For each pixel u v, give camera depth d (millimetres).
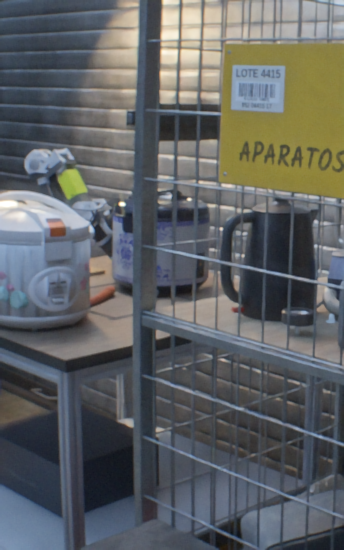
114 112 3445
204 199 3181
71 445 1957
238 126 1584
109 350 1999
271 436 3099
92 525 2370
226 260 1761
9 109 3906
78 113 3588
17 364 2038
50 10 3652
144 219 1784
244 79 1564
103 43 3449
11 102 3894
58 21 3622
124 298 2492
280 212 1760
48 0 3655
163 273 2497
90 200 2743
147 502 1889
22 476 2488
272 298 1769
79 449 1976
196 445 2981
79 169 3618
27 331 2105
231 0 3010
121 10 3369
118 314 2314
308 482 1586
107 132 3483
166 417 3439
